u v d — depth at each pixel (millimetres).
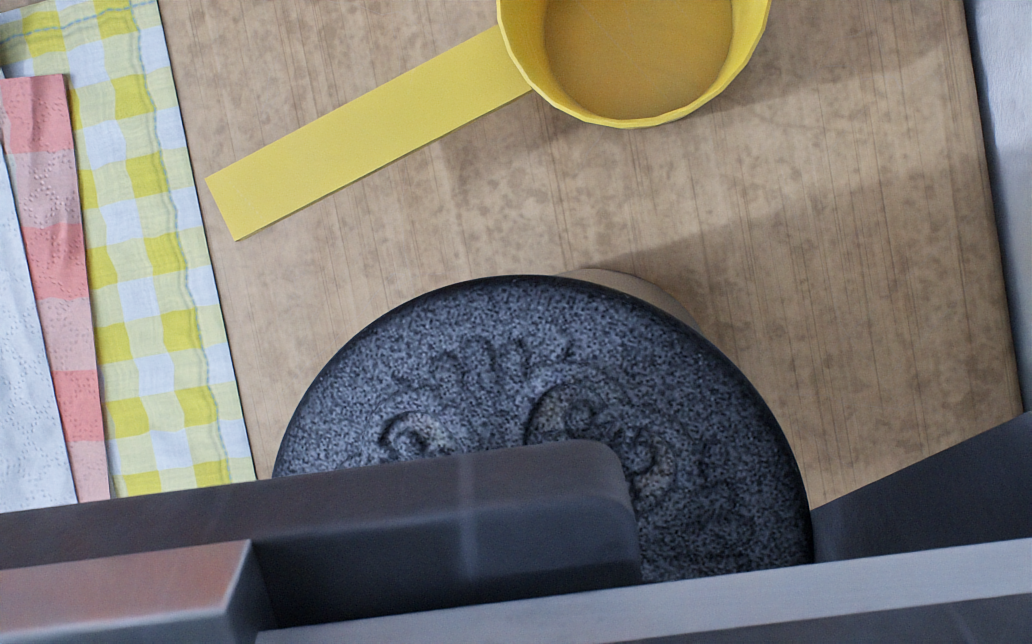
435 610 58
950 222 251
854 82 252
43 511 65
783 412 265
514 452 64
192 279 292
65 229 295
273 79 281
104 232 295
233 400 294
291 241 285
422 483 62
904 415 259
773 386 265
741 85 257
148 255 293
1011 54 230
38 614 55
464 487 61
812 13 252
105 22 287
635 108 260
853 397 261
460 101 226
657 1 256
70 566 59
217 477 298
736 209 261
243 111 283
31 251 298
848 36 251
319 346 287
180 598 54
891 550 100
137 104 288
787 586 55
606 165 266
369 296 283
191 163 288
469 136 272
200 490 65
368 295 283
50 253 297
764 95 256
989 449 74
